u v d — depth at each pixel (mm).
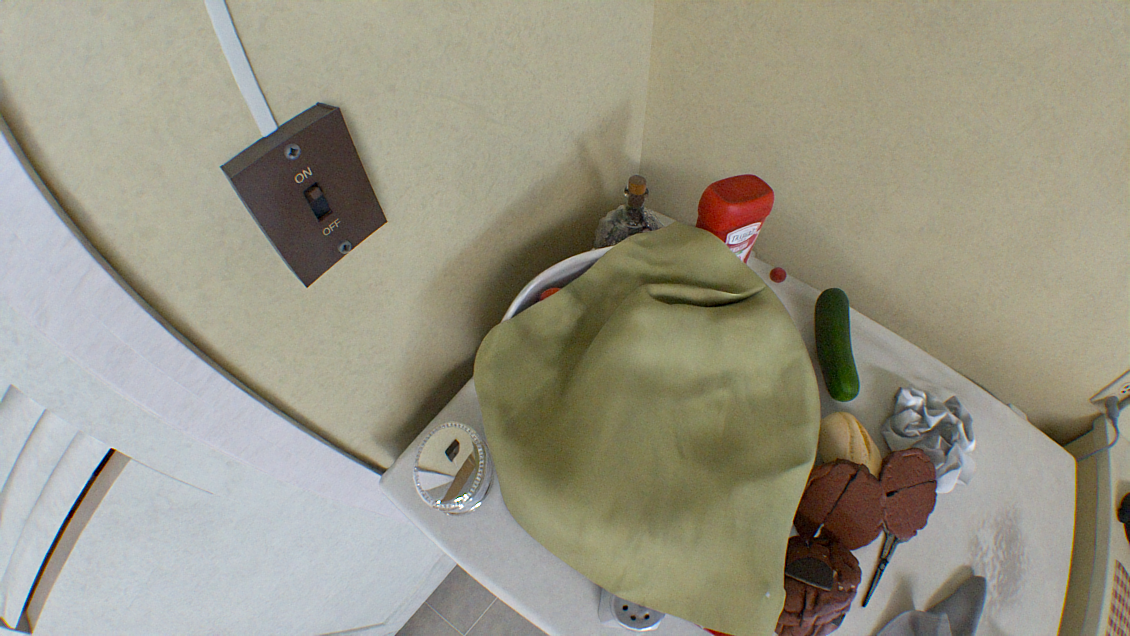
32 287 73
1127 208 154
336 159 201
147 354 147
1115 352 228
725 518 224
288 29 154
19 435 76
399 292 346
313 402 306
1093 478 242
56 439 106
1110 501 180
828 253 553
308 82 184
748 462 254
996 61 218
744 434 275
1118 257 188
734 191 365
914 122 340
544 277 353
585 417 276
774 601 195
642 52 487
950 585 245
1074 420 328
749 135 509
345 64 198
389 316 349
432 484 321
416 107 263
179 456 206
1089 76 131
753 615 191
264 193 171
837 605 218
